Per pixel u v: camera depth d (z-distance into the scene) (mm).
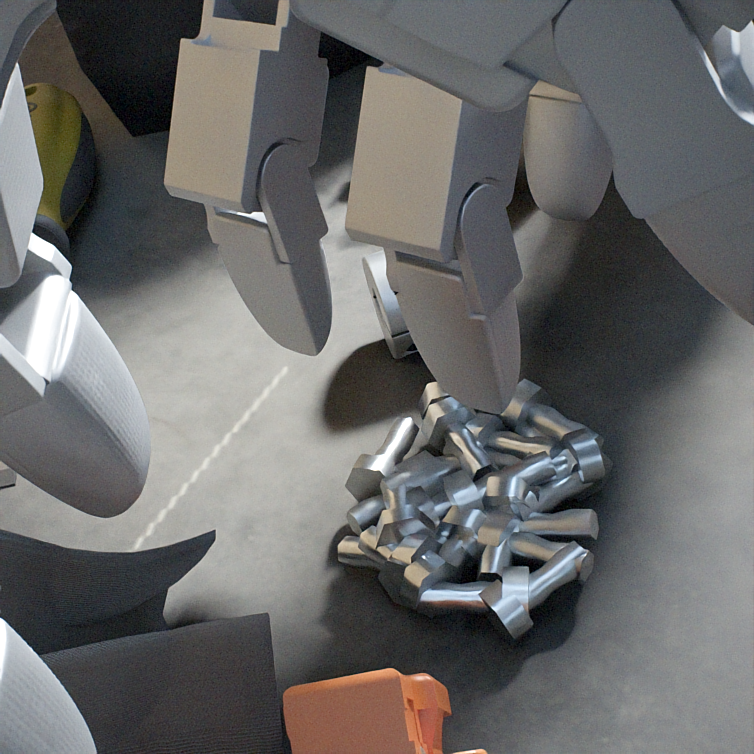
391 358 454
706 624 351
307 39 356
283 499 415
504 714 343
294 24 352
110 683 337
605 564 372
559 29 138
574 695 343
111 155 592
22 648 191
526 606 351
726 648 344
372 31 142
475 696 349
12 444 223
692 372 420
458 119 311
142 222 547
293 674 366
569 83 147
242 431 442
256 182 354
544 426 394
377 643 368
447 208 314
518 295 465
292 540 402
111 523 423
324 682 287
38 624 349
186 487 428
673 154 148
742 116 145
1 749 182
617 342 437
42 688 192
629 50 140
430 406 398
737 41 147
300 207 366
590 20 137
